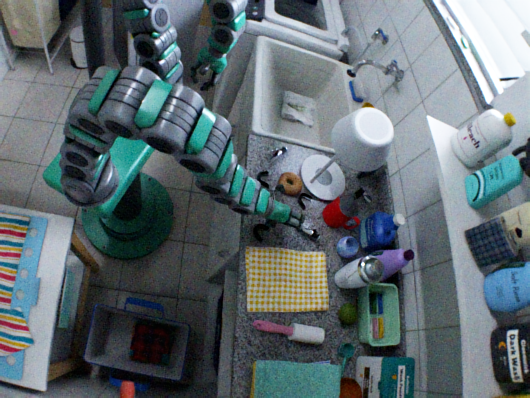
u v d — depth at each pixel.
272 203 0.856
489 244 0.547
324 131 1.602
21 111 1.764
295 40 1.445
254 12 1.359
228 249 1.223
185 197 1.909
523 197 0.626
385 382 0.775
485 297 0.559
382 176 1.205
